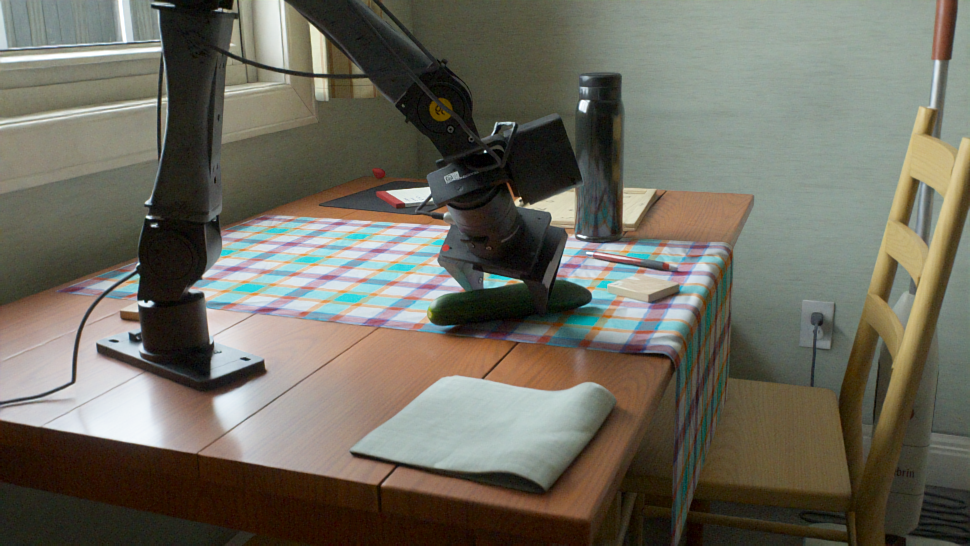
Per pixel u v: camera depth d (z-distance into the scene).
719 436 1.434
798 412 1.512
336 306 1.107
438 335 1.004
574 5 2.187
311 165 1.944
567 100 2.252
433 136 0.856
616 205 1.369
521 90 2.286
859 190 2.073
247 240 1.439
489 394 0.834
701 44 2.110
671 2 2.109
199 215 0.878
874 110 2.020
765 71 2.077
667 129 2.186
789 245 2.157
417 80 0.810
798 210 2.130
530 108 2.289
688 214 1.558
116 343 0.969
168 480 0.844
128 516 1.504
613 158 1.346
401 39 0.842
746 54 2.082
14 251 1.254
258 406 0.832
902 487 1.787
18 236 1.258
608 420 0.790
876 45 1.986
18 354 0.976
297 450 0.747
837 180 2.084
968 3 1.907
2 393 0.873
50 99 1.375
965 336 2.074
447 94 0.846
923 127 1.437
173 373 0.890
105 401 0.850
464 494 0.674
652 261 1.232
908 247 1.390
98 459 0.786
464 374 0.896
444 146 0.859
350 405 0.831
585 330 1.008
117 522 1.481
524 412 0.798
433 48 2.338
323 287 1.185
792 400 1.558
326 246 1.392
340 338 1.001
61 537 1.373
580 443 0.734
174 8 0.826
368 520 0.776
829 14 2.002
